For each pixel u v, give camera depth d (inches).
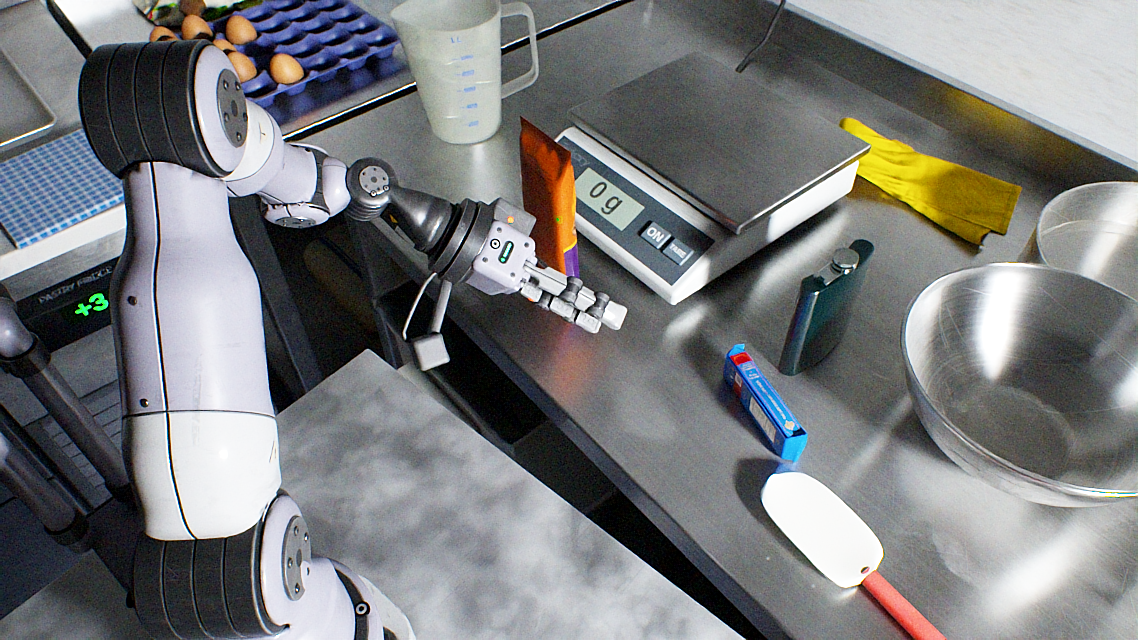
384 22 51.09
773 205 33.14
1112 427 28.23
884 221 37.12
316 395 30.01
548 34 50.54
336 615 18.33
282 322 51.70
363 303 65.46
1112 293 28.51
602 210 35.51
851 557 25.57
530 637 23.74
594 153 37.11
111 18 52.41
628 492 29.05
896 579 25.51
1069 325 29.77
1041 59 37.33
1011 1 37.14
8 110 45.11
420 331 48.22
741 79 39.60
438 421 29.09
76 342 44.06
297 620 17.10
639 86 39.36
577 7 51.86
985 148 40.68
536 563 25.31
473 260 23.93
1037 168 39.02
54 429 46.29
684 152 35.64
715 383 30.98
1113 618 24.48
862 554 25.57
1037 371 30.27
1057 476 27.77
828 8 45.12
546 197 30.14
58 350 43.65
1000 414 29.66
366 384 30.31
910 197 37.72
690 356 31.92
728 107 37.96
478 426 41.50
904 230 36.68
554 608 24.32
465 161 40.93
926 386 29.59
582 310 25.33
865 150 35.68
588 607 24.32
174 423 14.64
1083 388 29.42
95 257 39.96
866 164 38.73
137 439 14.76
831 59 45.47
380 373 30.66
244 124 15.86
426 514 26.56
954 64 40.83
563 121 43.15
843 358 31.67
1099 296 28.89
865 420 29.66
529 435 38.47
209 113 14.45
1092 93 36.27
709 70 40.23
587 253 36.09
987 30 38.67
